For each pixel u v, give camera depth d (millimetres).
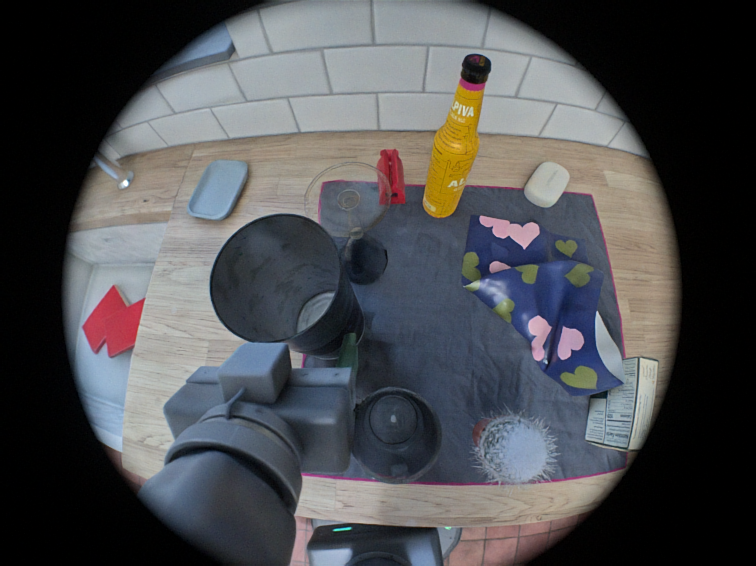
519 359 354
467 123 264
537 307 333
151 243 596
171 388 371
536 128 446
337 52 348
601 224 406
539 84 364
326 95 419
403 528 466
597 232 402
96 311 675
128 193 491
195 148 509
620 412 266
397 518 308
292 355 376
